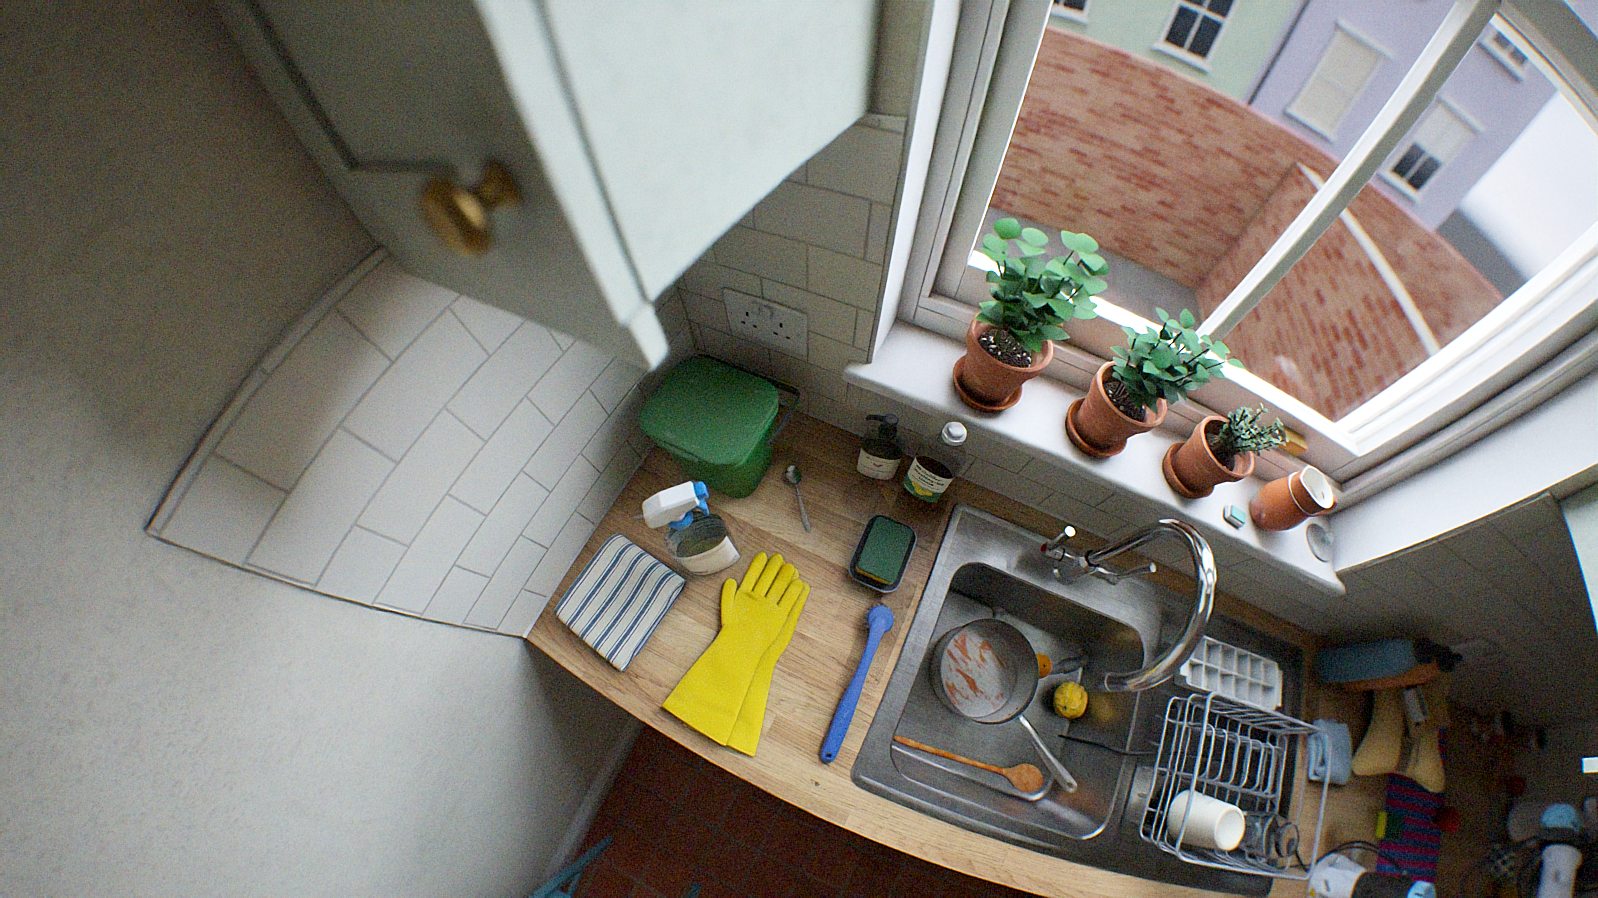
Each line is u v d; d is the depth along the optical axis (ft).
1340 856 1.176
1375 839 1.206
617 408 2.066
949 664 2.449
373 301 0.825
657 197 0.527
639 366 2.098
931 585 2.144
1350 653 1.604
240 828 0.555
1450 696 1.526
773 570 2.140
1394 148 0.583
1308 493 1.337
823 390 2.362
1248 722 1.672
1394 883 0.777
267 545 0.698
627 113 0.410
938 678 2.252
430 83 0.295
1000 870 1.494
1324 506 1.300
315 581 0.857
